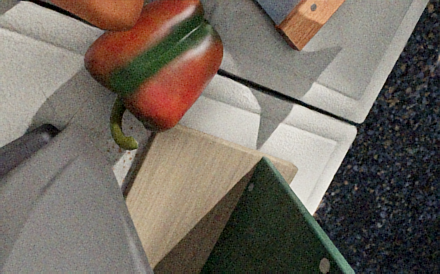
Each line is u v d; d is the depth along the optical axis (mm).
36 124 245
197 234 320
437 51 1431
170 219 302
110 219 53
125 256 51
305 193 372
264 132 322
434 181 1774
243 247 275
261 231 258
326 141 355
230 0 263
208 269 323
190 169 290
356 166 1503
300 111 329
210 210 315
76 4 82
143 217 291
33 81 234
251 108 306
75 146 56
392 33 334
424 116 1539
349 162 1478
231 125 305
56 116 248
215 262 314
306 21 276
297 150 345
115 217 55
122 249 52
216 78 284
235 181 313
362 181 1556
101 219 51
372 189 1598
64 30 229
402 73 1385
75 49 236
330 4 278
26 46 225
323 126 346
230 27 271
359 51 327
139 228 294
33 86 235
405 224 1817
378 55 337
